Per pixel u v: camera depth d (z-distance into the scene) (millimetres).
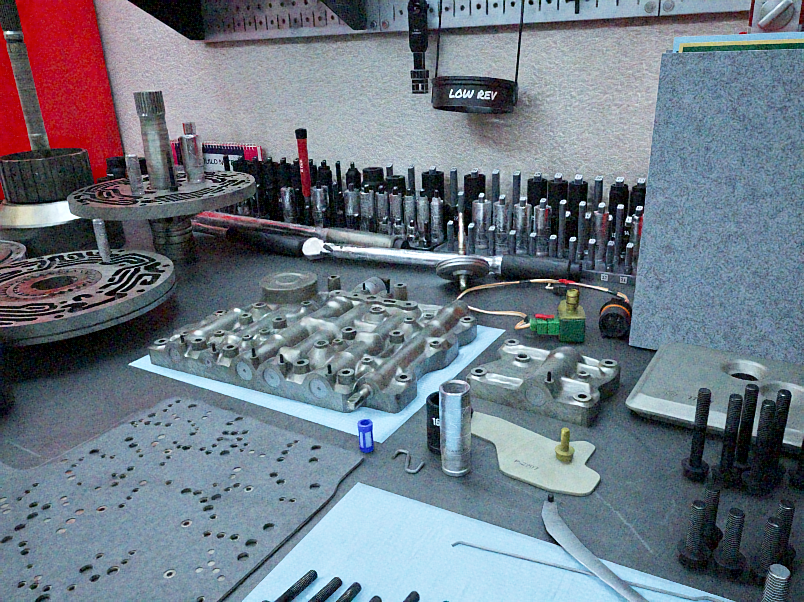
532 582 357
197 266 913
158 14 1112
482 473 450
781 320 547
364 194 979
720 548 364
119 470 467
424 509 417
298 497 430
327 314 659
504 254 811
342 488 441
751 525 391
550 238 822
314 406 542
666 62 552
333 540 394
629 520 400
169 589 361
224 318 654
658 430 488
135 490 447
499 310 717
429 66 1008
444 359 592
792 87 509
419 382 573
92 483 454
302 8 1071
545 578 359
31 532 410
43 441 512
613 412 514
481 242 902
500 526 400
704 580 354
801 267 532
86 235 956
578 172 942
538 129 952
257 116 1221
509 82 876
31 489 451
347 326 628
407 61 1025
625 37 852
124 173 1299
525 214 857
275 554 386
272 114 1201
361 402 517
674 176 567
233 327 654
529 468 448
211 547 391
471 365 599
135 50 1333
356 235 913
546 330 637
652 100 860
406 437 495
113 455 485
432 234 943
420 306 685
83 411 552
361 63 1069
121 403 562
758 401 486
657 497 418
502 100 880
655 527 393
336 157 1157
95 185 942
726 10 769
